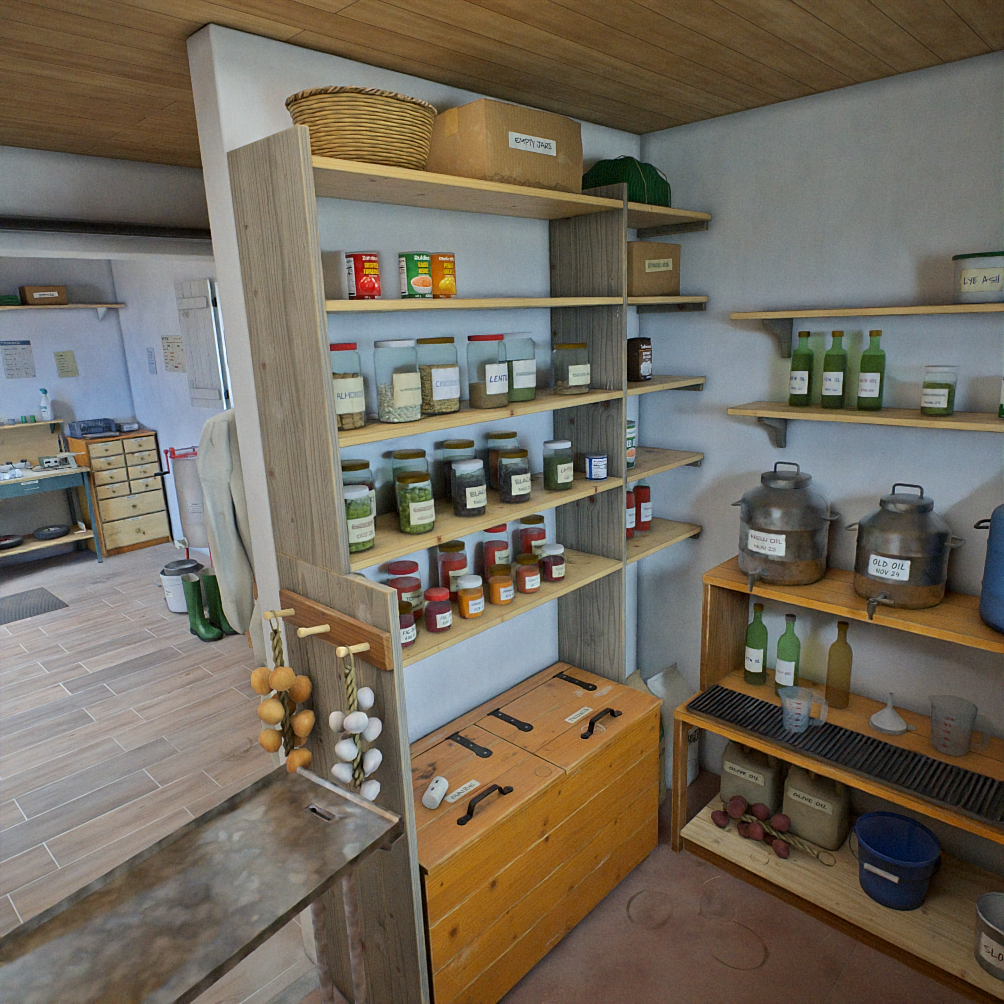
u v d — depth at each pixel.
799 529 2.234
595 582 2.499
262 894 1.223
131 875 1.278
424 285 1.712
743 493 2.625
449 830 1.813
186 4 1.423
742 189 2.404
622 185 2.116
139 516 6.273
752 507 2.300
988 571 1.931
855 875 2.290
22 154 2.453
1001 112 1.900
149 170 2.743
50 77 1.795
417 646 1.830
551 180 1.917
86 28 1.516
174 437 6.067
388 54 1.732
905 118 2.049
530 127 1.839
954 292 1.928
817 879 2.279
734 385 2.564
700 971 2.080
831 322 2.297
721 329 2.555
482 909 1.872
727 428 2.616
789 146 2.276
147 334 6.016
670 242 2.621
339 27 1.563
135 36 1.567
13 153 2.435
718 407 2.623
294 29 1.564
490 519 1.913
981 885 2.230
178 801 2.925
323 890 1.221
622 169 2.210
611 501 2.380
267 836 1.362
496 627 2.429
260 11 1.468
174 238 2.751
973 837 2.320
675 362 2.706
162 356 5.899
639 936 2.205
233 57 1.549
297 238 1.444
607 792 2.239
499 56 1.774
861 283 2.215
